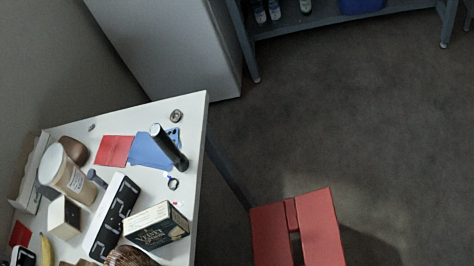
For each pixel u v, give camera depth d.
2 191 0.763
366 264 1.079
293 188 1.342
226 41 1.485
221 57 1.432
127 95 1.578
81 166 0.779
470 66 1.302
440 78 1.340
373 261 1.074
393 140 1.286
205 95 0.750
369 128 1.356
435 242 1.010
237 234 1.320
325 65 1.618
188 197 0.623
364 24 1.672
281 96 1.612
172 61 1.460
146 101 1.765
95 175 0.641
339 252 0.736
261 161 1.462
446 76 1.332
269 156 1.461
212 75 1.527
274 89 1.651
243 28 1.420
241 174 1.463
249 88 1.712
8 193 0.741
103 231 0.577
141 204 0.652
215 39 1.349
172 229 0.542
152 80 1.567
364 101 1.433
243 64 1.820
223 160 0.901
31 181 0.748
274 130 1.524
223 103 1.720
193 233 0.588
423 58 1.430
